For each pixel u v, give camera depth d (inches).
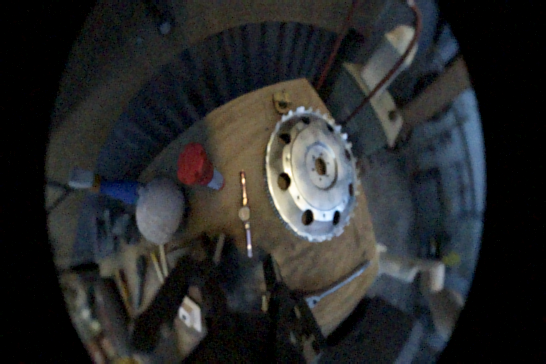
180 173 4.43
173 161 9.09
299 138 8.66
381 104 9.74
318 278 7.79
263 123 10.20
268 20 5.01
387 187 48.41
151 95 6.87
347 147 9.41
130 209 7.52
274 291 3.36
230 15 3.85
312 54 13.14
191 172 4.47
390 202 46.47
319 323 6.75
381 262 10.87
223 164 9.28
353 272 7.84
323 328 6.58
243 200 7.97
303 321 2.34
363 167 47.76
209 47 7.51
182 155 4.60
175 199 6.00
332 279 7.76
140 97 5.69
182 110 11.72
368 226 8.81
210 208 8.54
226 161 9.34
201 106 13.46
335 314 6.90
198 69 8.60
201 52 7.50
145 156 11.67
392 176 50.76
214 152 9.44
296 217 7.81
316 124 9.14
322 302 7.28
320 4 3.90
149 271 6.53
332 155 8.87
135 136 8.03
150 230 4.27
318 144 9.04
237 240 8.20
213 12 3.20
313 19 5.26
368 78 8.89
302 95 11.32
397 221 44.04
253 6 3.80
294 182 8.02
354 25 5.53
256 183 9.12
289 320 2.02
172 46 3.38
